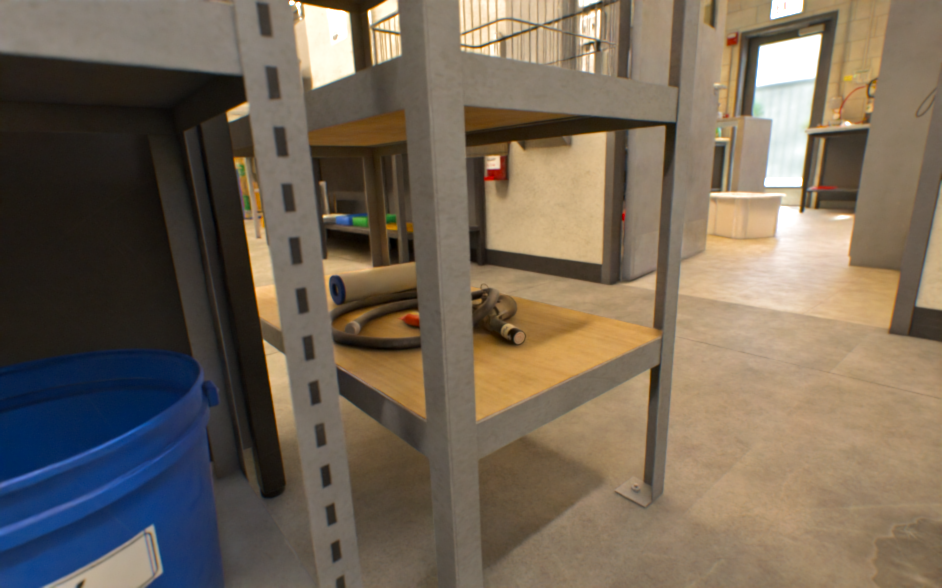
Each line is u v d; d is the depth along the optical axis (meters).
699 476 0.882
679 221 0.710
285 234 0.343
